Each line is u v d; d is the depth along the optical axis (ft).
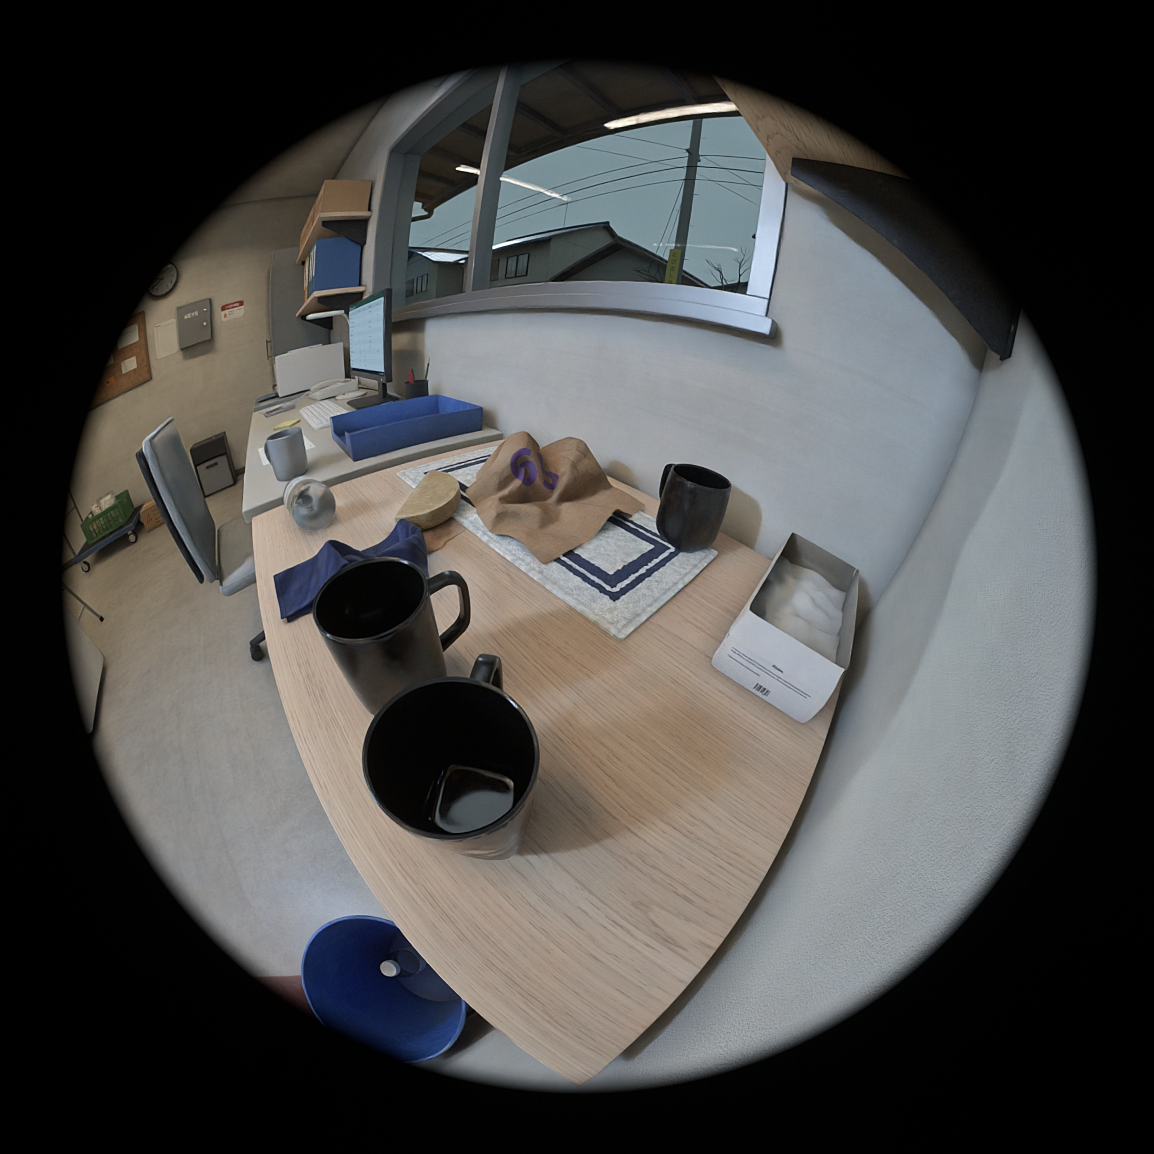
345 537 1.357
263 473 1.854
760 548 1.684
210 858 1.242
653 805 0.697
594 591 1.257
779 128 0.360
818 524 1.414
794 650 0.843
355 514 1.513
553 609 1.181
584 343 1.883
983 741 0.254
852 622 0.949
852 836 0.446
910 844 0.275
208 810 1.578
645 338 1.617
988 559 0.443
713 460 1.680
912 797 0.354
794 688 0.866
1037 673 0.191
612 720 0.876
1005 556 0.371
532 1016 0.290
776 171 0.680
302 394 4.290
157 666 2.399
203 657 2.825
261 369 6.109
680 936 0.445
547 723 0.849
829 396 1.143
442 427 2.411
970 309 0.409
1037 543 0.263
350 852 0.493
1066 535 0.181
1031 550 0.279
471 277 2.427
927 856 0.222
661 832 0.644
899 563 1.170
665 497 1.471
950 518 0.746
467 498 1.701
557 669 0.989
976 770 0.236
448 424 2.435
